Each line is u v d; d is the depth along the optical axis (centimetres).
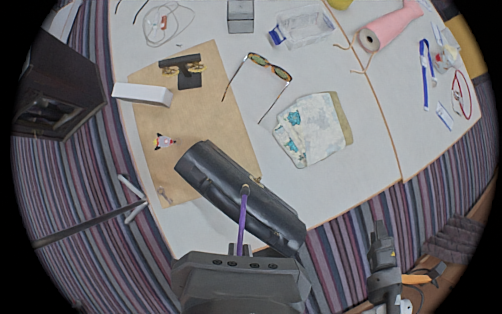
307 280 16.0
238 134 59.9
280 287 13.8
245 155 59.7
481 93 146.8
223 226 58.9
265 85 61.3
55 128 106.3
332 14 63.6
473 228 95.8
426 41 63.3
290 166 60.3
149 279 126.8
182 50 60.7
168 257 128.6
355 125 61.6
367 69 62.8
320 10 63.4
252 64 61.5
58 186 127.3
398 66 63.4
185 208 58.8
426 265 119.0
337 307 129.8
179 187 58.7
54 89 79.4
